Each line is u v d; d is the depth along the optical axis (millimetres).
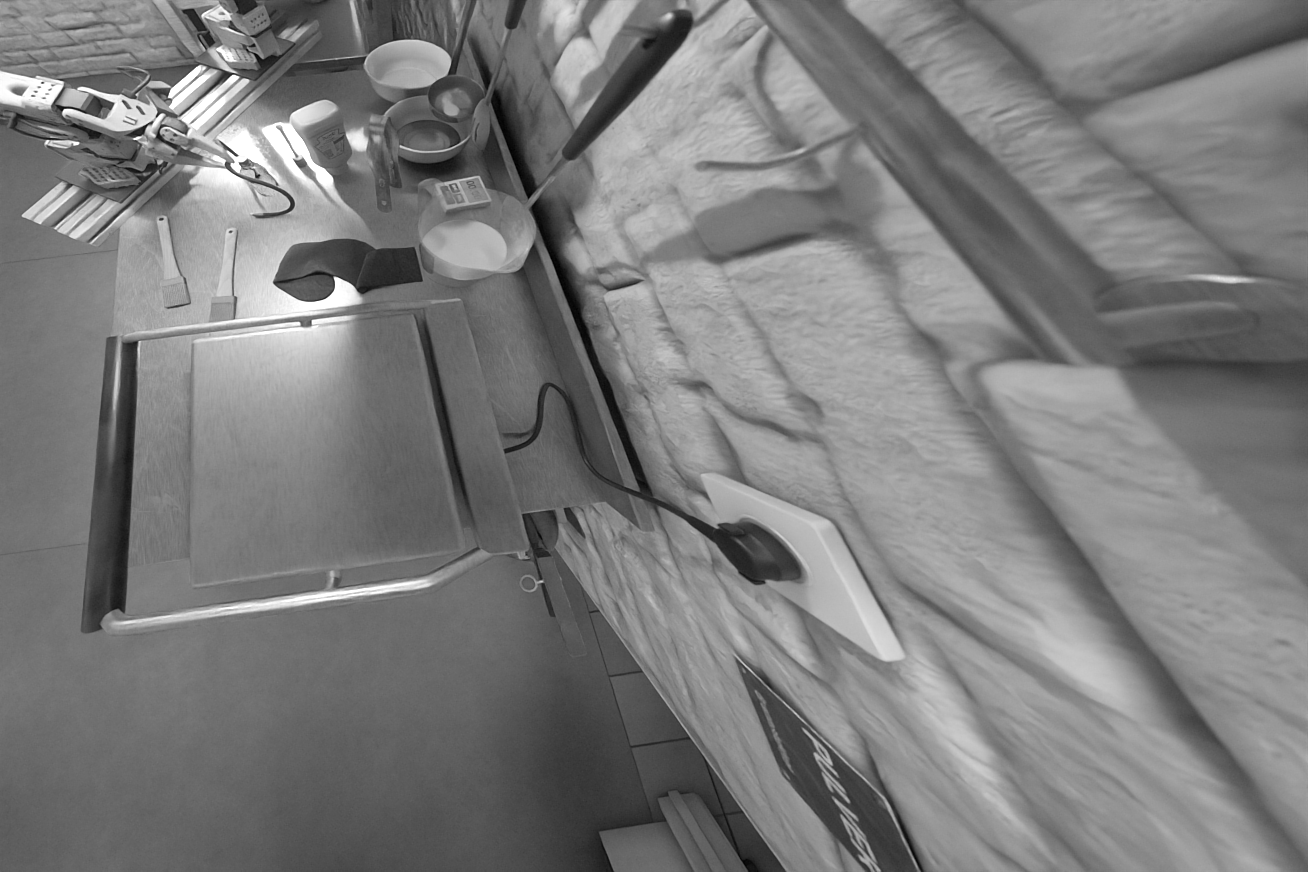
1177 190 99
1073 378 119
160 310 509
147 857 913
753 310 228
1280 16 84
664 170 273
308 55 751
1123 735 125
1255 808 109
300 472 281
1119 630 125
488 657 1035
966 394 141
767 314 219
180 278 514
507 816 925
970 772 168
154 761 974
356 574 1110
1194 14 91
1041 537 136
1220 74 91
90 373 1343
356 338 317
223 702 1013
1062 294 93
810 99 171
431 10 869
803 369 204
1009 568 141
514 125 529
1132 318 92
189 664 1044
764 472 240
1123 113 103
